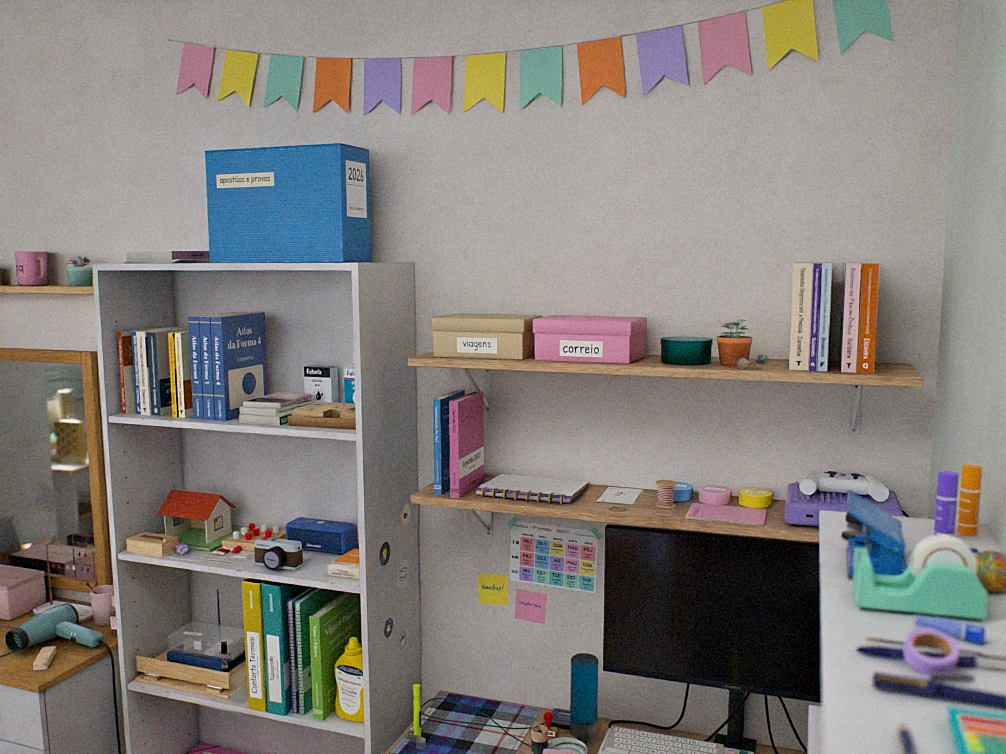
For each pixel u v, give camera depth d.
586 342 1.774
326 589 2.104
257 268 1.890
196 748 2.420
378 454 1.933
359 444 1.863
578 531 2.022
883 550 0.973
